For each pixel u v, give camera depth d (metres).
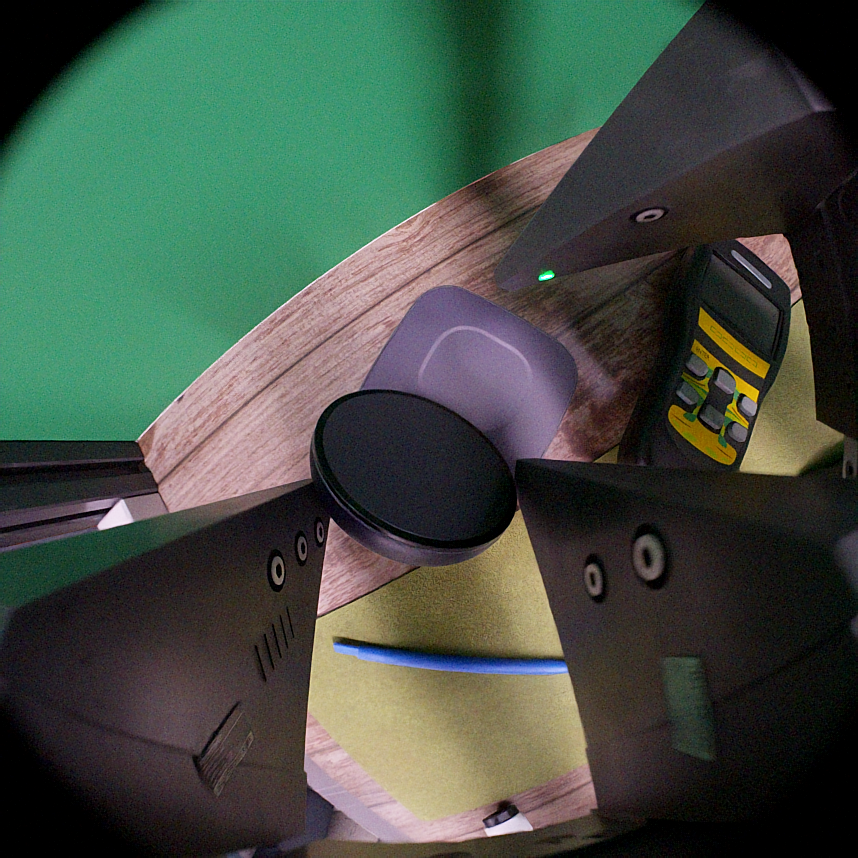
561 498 0.068
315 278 0.198
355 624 0.192
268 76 0.072
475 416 0.184
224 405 0.202
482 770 0.186
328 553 0.197
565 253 0.077
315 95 0.089
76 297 0.091
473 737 0.187
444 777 0.188
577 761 0.183
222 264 0.138
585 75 0.133
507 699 0.187
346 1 0.058
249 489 0.200
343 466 0.082
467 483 0.096
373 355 0.198
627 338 0.191
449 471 0.097
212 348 0.188
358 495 0.078
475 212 0.197
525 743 0.185
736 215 0.053
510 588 0.189
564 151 0.194
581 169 0.057
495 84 0.122
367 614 0.192
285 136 0.099
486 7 0.076
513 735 0.186
